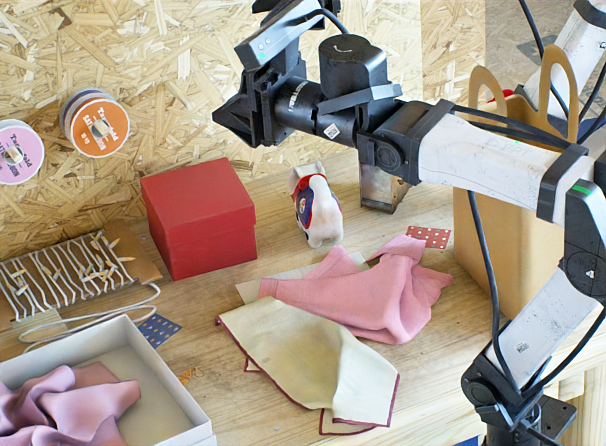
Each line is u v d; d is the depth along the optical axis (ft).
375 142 6.220
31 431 6.931
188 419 7.142
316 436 7.031
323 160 8.573
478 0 8.600
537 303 6.262
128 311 7.736
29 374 7.353
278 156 8.463
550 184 5.887
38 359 7.337
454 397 7.162
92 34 7.666
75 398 7.061
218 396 7.258
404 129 6.186
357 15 8.232
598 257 5.882
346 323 7.495
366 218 8.173
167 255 7.862
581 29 7.701
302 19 6.356
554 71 7.804
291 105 6.443
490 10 15.480
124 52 7.784
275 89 6.456
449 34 8.631
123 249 8.020
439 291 7.636
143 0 7.689
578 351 6.167
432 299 7.617
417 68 8.554
